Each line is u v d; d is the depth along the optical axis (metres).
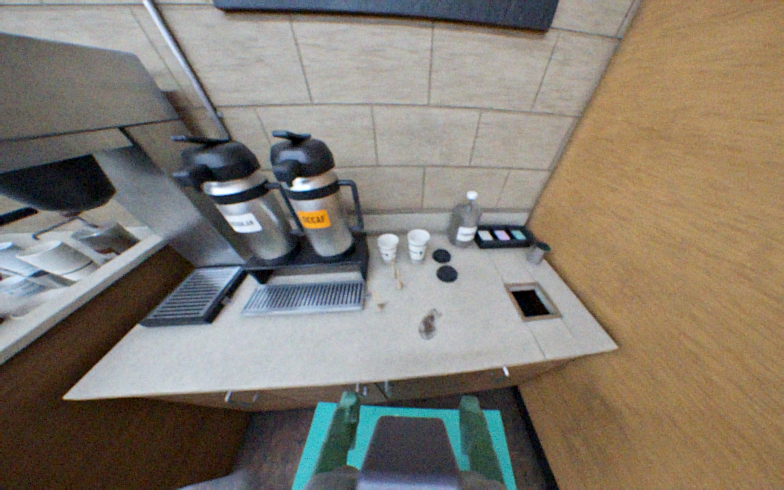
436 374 0.509
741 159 0.330
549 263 0.858
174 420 0.676
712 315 0.379
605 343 0.566
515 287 0.741
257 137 0.604
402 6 0.420
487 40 0.489
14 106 0.254
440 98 0.581
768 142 0.301
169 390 0.437
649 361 0.494
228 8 0.393
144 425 0.589
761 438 0.320
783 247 0.295
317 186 0.453
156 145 0.439
